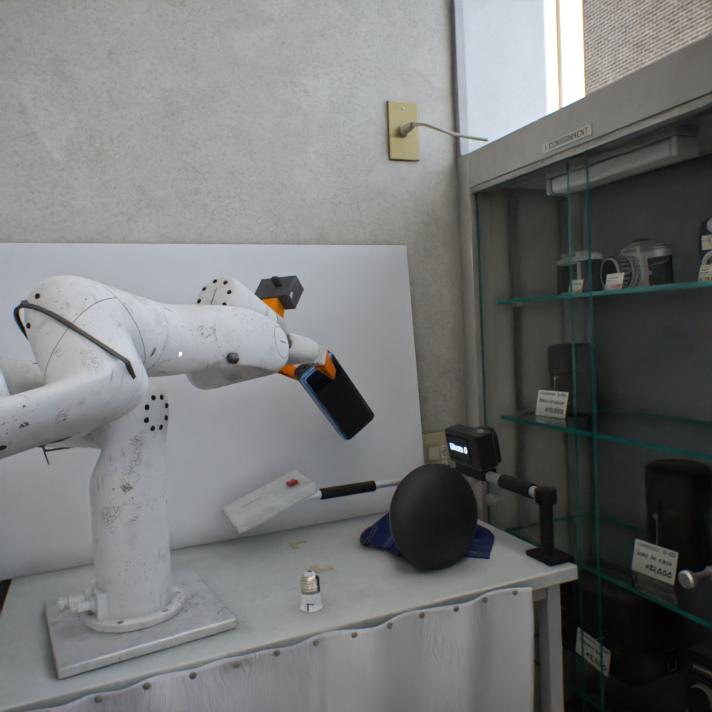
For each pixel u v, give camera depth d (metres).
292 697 0.776
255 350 0.749
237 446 1.162
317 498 1.144
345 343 1.257
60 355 0.548
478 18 1.371
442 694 0.854
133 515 0.793
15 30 1.034
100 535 0.796
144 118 1.116
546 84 1.447
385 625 0.812
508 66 1.405
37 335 0.563
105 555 0.794
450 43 1.356
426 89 1.337
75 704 0.672
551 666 0.962
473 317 1.350
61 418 0.535
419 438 1.310
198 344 0.704
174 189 1.140
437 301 1.361
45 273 1.053
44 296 0.569
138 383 0.574
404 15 1.312
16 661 0.748
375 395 1.276
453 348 1.380
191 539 1.121
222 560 1.047
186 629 0.781
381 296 1.293
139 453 0.793
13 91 1.035
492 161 1.254
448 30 1.354
